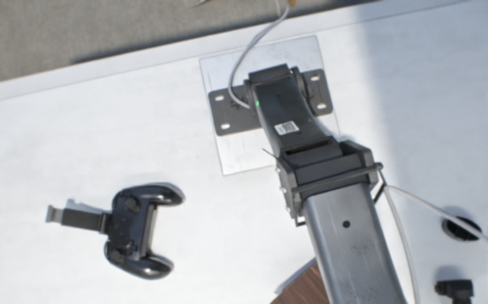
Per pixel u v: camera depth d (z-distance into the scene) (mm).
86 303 931
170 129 963
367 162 517
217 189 949
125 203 899
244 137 942
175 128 963
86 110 969
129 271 902
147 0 1768
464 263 929
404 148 953
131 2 1768
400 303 485
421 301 923
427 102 961
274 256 935
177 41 1750
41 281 936
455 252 931
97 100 971
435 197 942
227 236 940
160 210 947
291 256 935
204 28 1754
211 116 948
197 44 983
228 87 931
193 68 975
